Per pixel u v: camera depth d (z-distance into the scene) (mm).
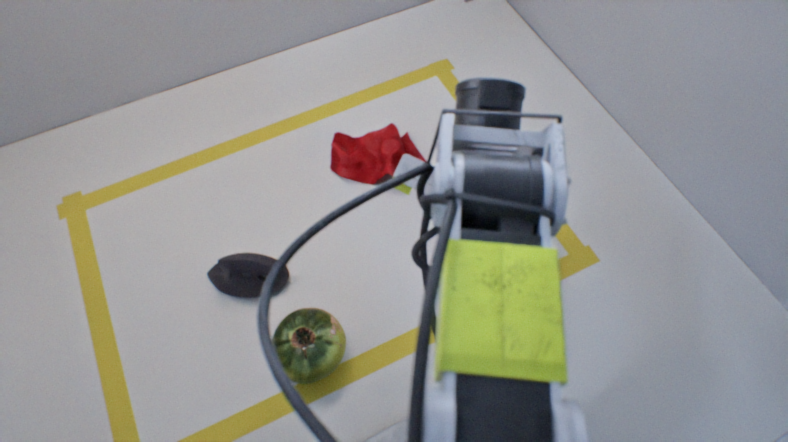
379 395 650
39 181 803
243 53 913
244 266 667
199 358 671
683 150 767
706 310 709
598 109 887
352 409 642
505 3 1020
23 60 740
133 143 841
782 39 573
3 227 763
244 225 768
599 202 794
